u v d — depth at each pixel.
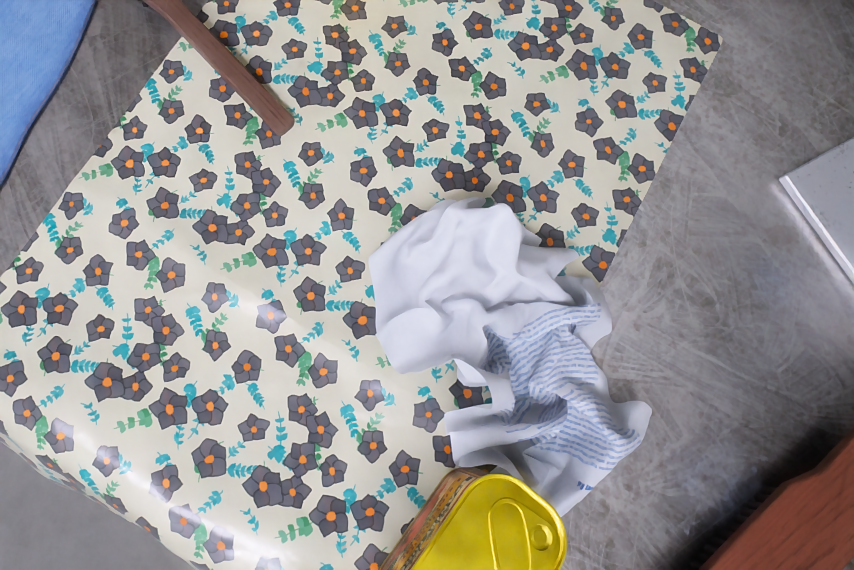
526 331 0.462
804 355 0.487
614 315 0.492
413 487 0.457
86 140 0.520
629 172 0.521
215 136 0.521
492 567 0.372
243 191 0.509
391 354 0.470
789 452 0.470
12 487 1.283
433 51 0.544
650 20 0.556
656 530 0.455
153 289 0.488
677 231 0.510
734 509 0.459
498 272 0.467
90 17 0.547
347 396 0.471
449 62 0.542
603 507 0.458
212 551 0.442
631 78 0.542
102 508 1.276
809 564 0.426
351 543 0.446
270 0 0.554
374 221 0.505
